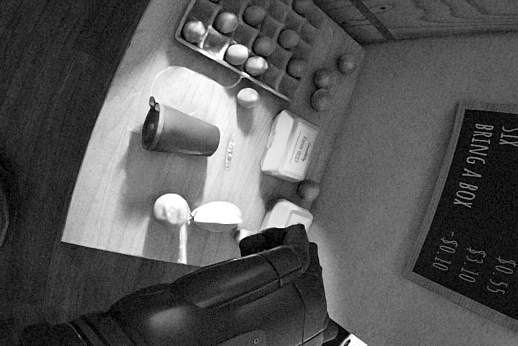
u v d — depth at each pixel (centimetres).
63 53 100.8
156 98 52.9
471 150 50.2
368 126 75.4
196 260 64.7
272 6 60.6
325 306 14.1
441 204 52.3
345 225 71.9
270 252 13.6
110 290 131.0
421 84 65.5
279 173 63.0
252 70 57.3
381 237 63.0
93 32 105.4
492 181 45.4
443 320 46.2
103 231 52.0
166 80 53.2
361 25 73.4
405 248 57.6
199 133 51.7
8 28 85.7
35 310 110.5
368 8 64.8
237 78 61.2
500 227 42.1
